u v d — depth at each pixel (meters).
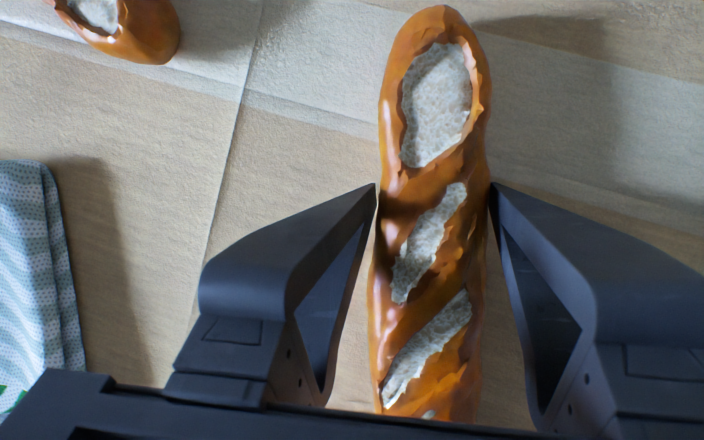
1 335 0.184
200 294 0.080
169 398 0.071
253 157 0.159
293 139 0.156
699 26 0.128
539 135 0.140
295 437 0.062
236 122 0.159
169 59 0.152
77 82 0.169
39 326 0.169
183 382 0.071
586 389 0.069
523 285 0.110
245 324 0.079
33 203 0.165
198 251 0.169
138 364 0.181
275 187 0.159
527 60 0.138
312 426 0.063
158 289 0.174
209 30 0.156
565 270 0.077
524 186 0.143
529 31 0.136
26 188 0.164
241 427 0.064
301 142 0.155
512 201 0.113
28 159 0.167
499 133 0.142
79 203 0.176
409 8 0.142
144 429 0.066
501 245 0.125
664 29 0.130
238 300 0.079
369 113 0.149
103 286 0.179
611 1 0.131
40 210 0.167
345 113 0.151
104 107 0.168
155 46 0.143
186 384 0.071
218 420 0.066
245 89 0.156
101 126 0.169
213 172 0.163
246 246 0.090
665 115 0.132
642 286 0.066
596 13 0.132
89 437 0.071
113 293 0.179
